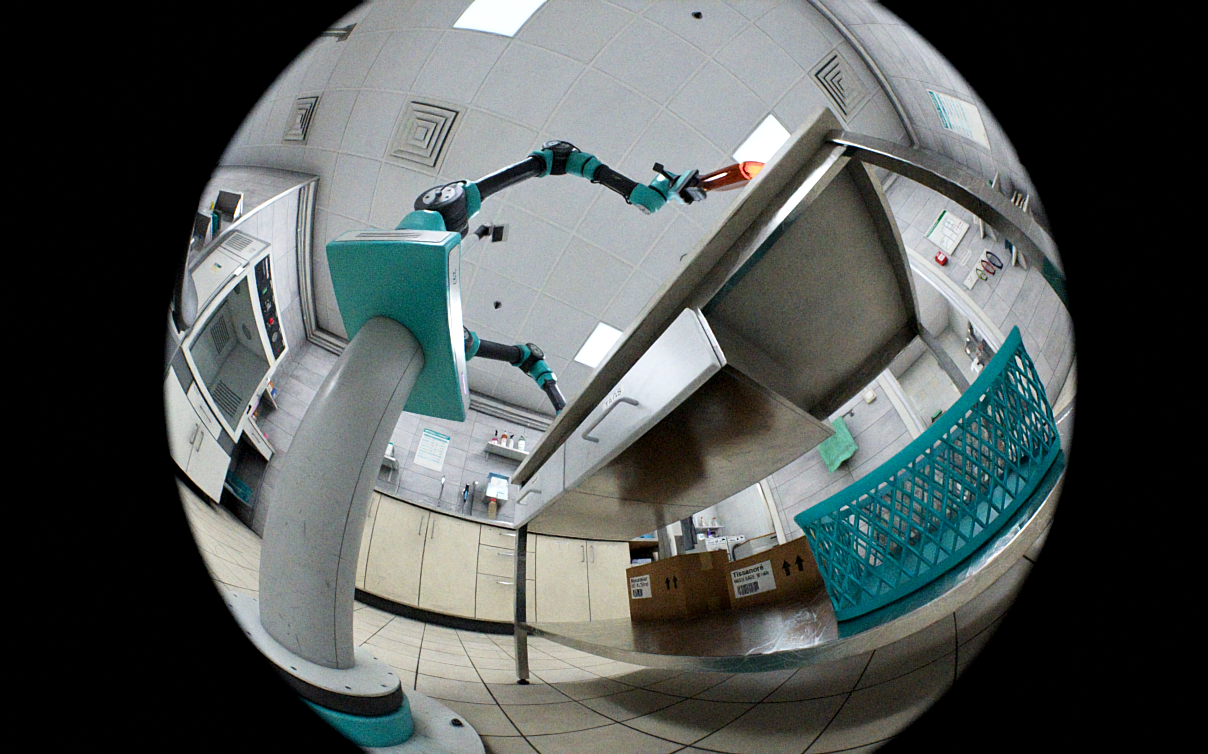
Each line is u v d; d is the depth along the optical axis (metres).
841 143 0.230
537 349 1.253
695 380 0.360
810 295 0.495
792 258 0.435
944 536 0.150
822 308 0.520
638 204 0.733
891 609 0.097
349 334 0.426
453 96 1.032
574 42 0.890
